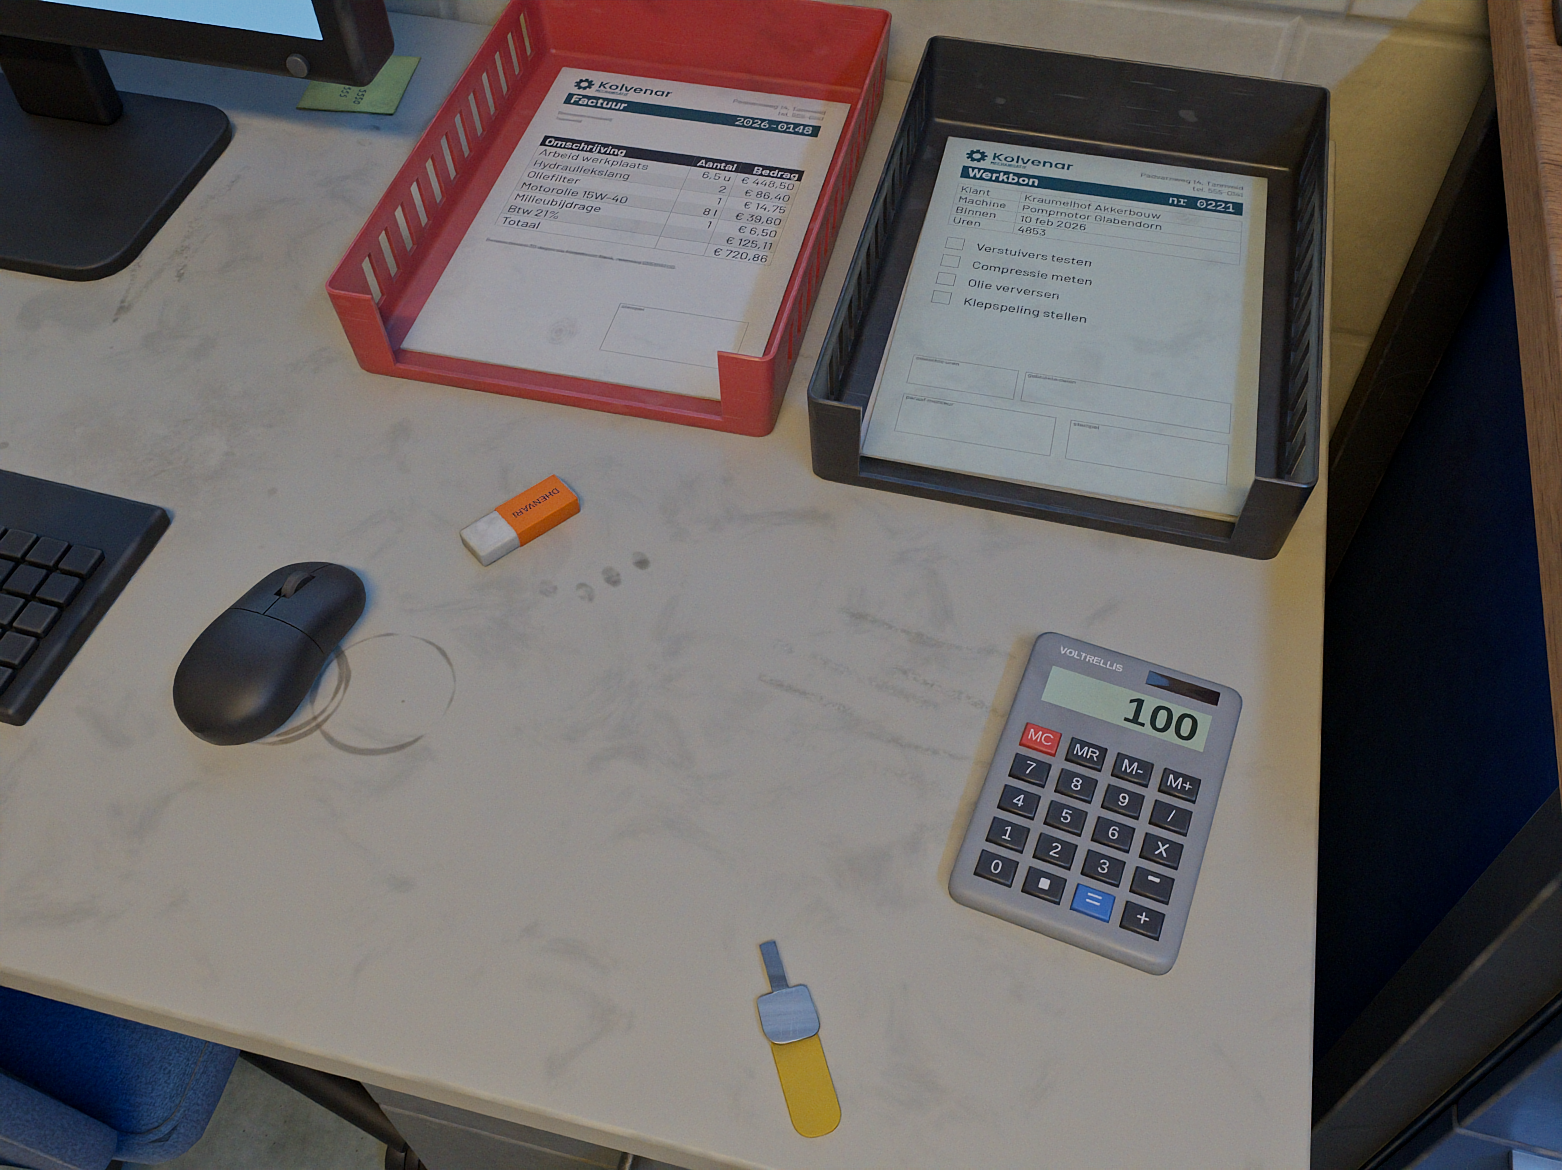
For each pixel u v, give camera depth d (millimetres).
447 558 734
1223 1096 563
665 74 995
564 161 931
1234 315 832
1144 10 917
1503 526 808
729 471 770
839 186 846
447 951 602
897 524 746
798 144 941
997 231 881
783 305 846
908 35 973
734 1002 588
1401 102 923
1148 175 914
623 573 727
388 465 775
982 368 806
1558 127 689
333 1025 583
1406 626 964
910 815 640
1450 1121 716
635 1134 556
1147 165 920
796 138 945
